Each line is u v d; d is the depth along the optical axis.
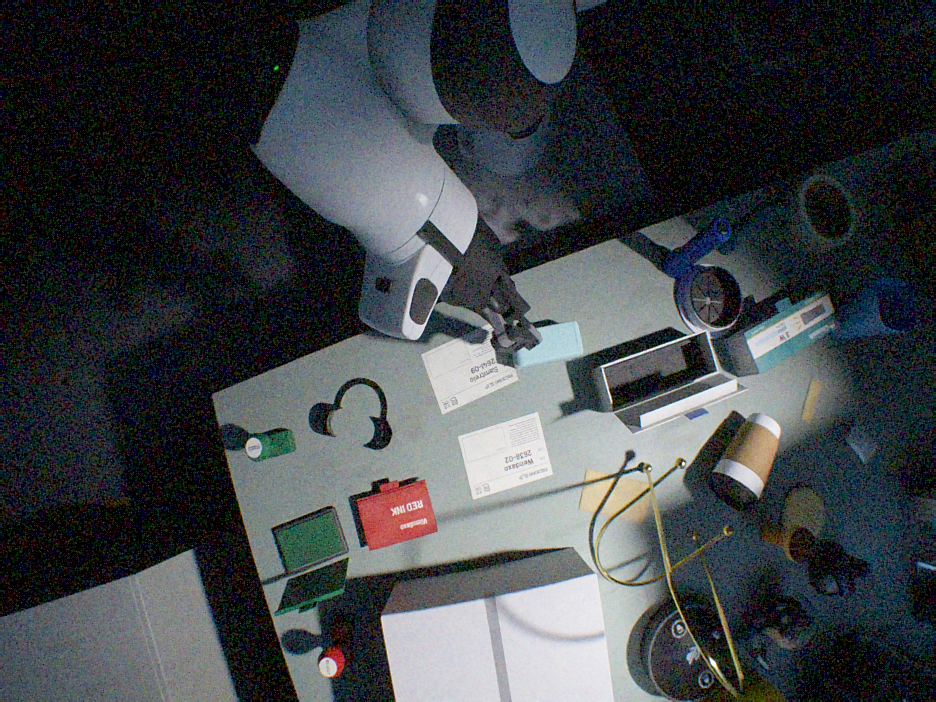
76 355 1.388
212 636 0.724
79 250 1.436
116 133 1.491
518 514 0.529
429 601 0.440
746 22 1.497
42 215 1.459
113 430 1.354
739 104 1.452
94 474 1.337
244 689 0.752
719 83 1.463
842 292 0.554
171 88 1.507
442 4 0.203
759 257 0.562
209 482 1.327
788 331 0.500
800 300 0.508
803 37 1.487
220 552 0.840
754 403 0.538
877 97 1.452
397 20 0.233
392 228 0.298
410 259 0.319
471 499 0.533
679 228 0.568
